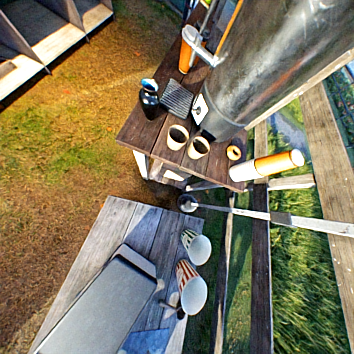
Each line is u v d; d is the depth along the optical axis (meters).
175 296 0.429
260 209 0.954
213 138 0.435
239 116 0.317
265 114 0.491
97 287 0.270
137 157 0.503
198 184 0.822
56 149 0.910
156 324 0.385
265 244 0.826
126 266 0.301
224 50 0.247
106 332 0.259
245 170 0.392
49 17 1.050
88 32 1.197
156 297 0.404
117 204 0.423
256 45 0.195
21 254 0.714
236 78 0.245
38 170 0.832
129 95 1.305
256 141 1.276
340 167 0.612
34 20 0.990
